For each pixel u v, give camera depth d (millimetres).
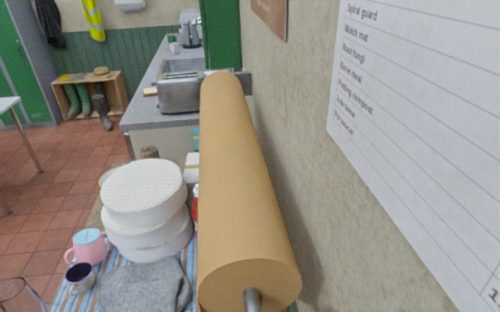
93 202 2480
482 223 145
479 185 145
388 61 210
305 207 496
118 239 841
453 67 154
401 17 191
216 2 1195
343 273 353
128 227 830
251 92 1046
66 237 2166
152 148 1253
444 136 164
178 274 827
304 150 470
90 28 3501
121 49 3752
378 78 225
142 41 3729
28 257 2027
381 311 269
